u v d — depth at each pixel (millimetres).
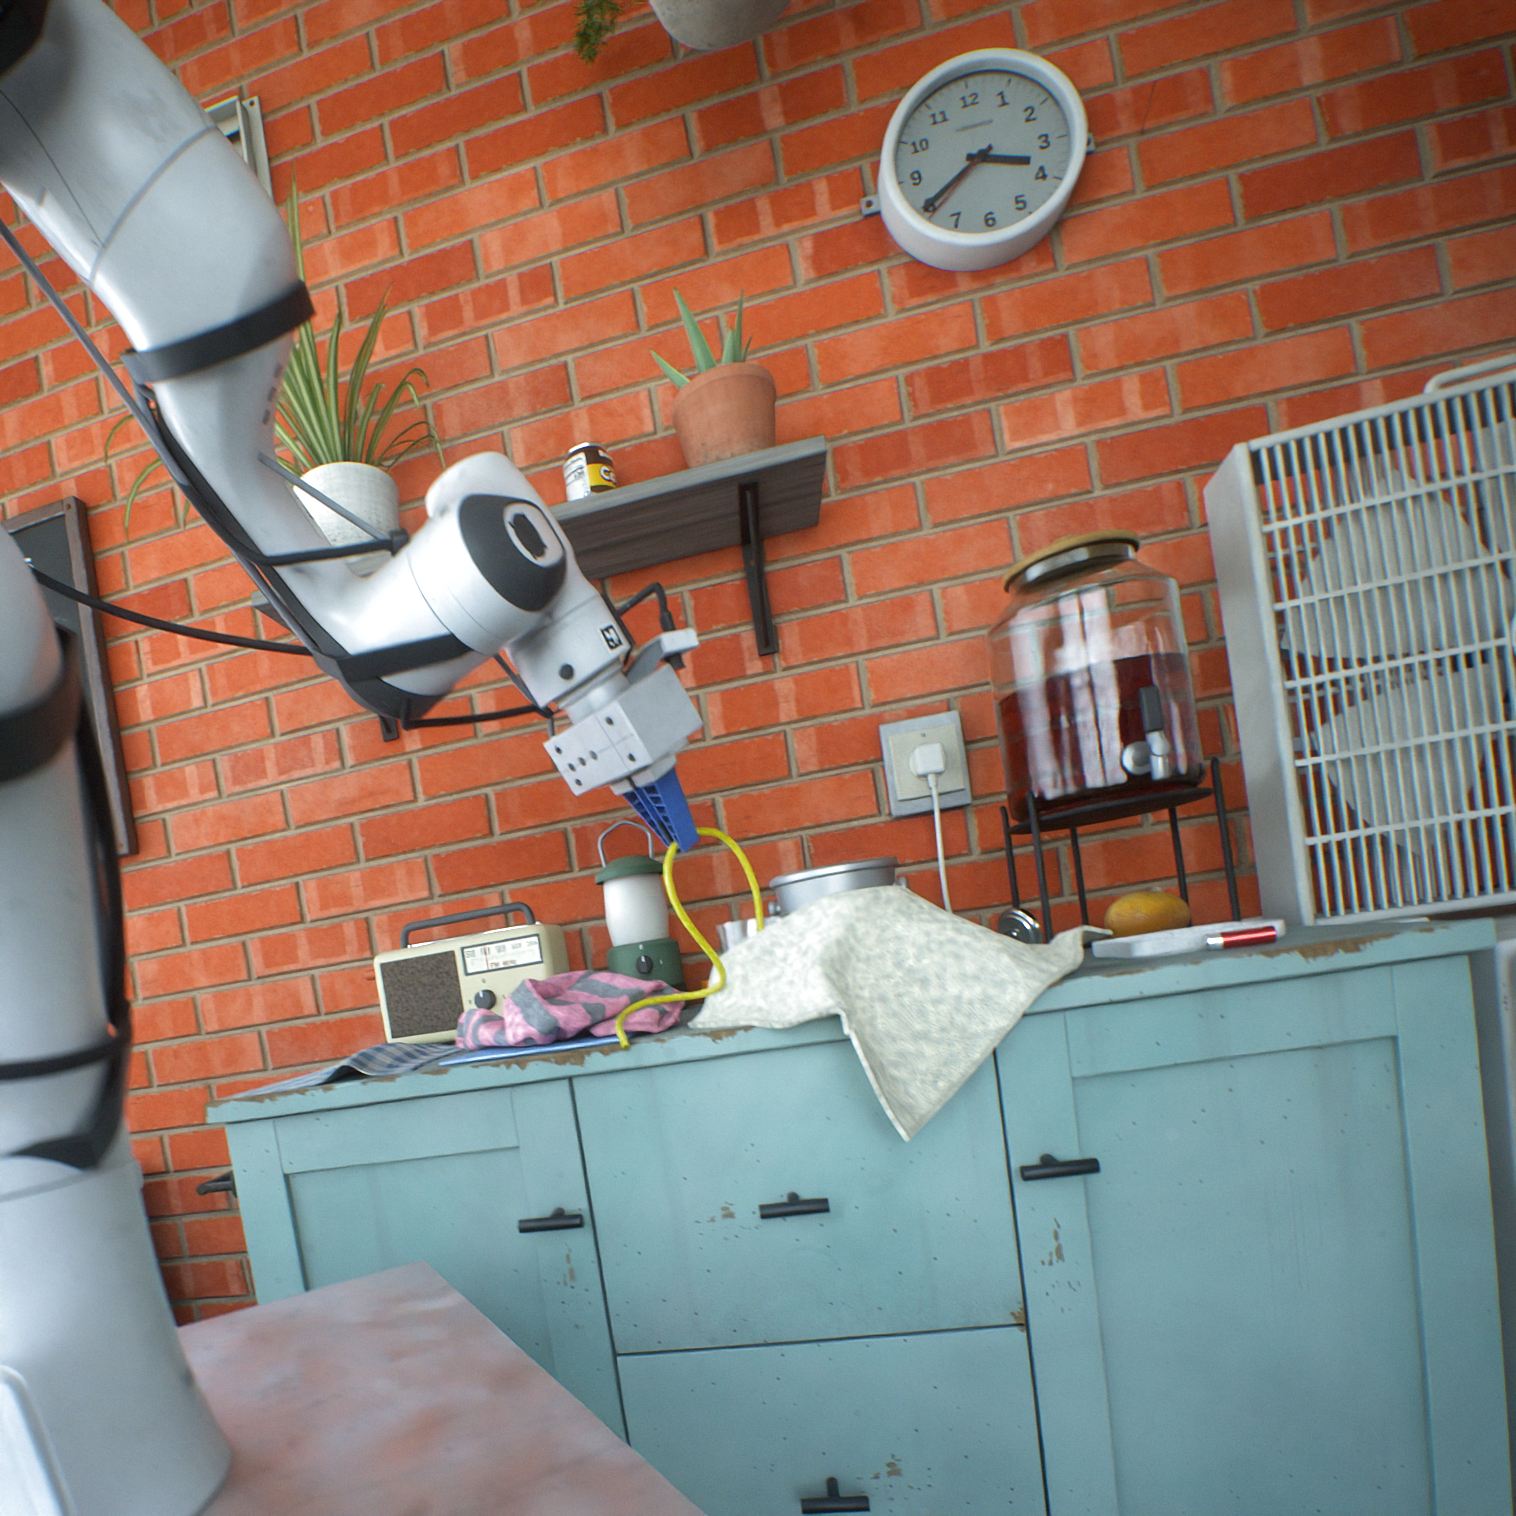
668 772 713
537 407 1170
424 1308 532
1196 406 1010
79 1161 325
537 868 1219
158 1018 1361
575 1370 785
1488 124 922
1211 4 971
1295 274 979
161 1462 331
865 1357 732
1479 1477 642
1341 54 946
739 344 1016
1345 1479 669
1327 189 962
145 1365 339
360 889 1275
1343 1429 667
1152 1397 695
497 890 1237
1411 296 954
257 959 1317
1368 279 961
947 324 1059
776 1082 730
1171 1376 691
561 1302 783
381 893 1269
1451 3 919
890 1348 727
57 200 414
